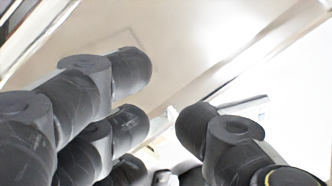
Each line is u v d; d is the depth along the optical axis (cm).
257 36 36.8
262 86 59.7
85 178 13.9
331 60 58.5
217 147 15.3
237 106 61.8
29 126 10.0
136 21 31.6
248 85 58.6
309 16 34.9
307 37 52.5
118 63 15.0
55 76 12.8
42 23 31.3
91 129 15.5
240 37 36.3
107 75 14.1
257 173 13.0
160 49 35.0
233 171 14.0
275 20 35.6
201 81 40.5
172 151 70.0
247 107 61.4
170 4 31.0
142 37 33.3
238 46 37.3
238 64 38.6
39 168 9.1
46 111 10.6
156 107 42.4
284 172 12.5
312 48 54.9
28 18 31.8
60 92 12.0
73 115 12.1
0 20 36.8
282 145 79.6
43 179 9.1
